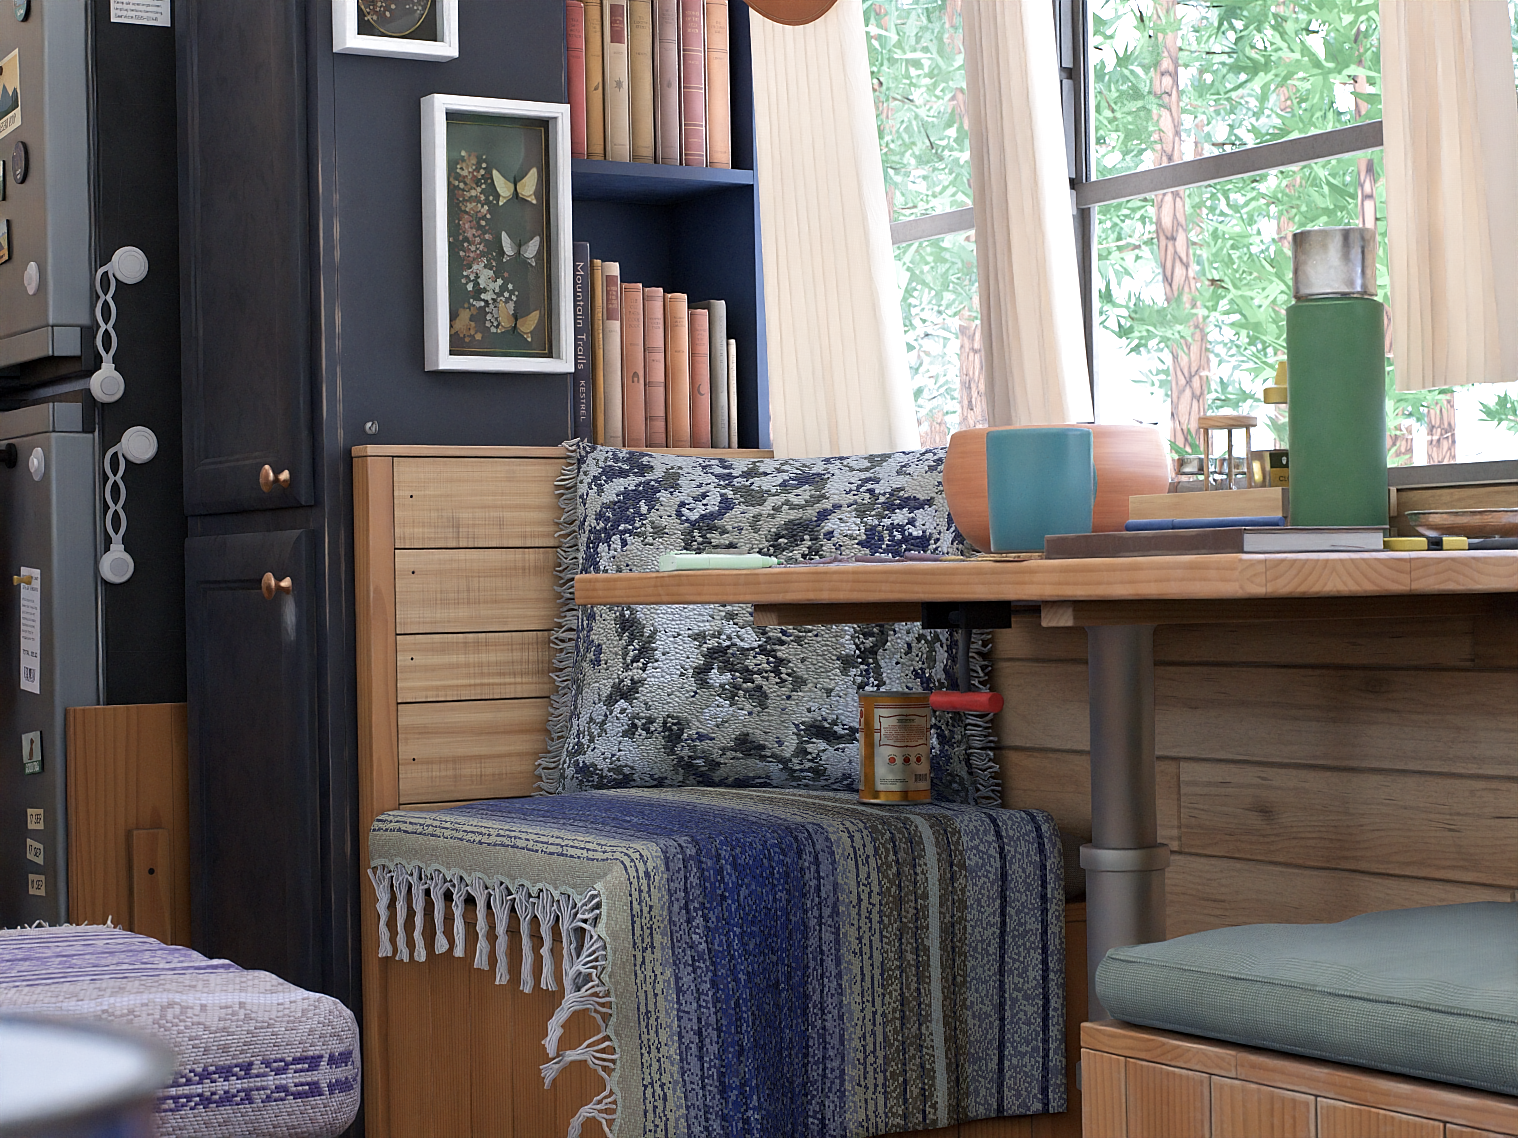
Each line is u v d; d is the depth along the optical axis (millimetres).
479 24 3205
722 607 3069
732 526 3073
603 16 3310
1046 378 2878
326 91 3108
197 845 3390
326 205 3106
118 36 3485
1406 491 2502
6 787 3599
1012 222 2911
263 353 3216
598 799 2954
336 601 3105
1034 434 2208
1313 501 2354
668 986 2563
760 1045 2589
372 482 3078
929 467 3036
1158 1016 1975
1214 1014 1920
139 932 3431
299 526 3163
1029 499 2209
